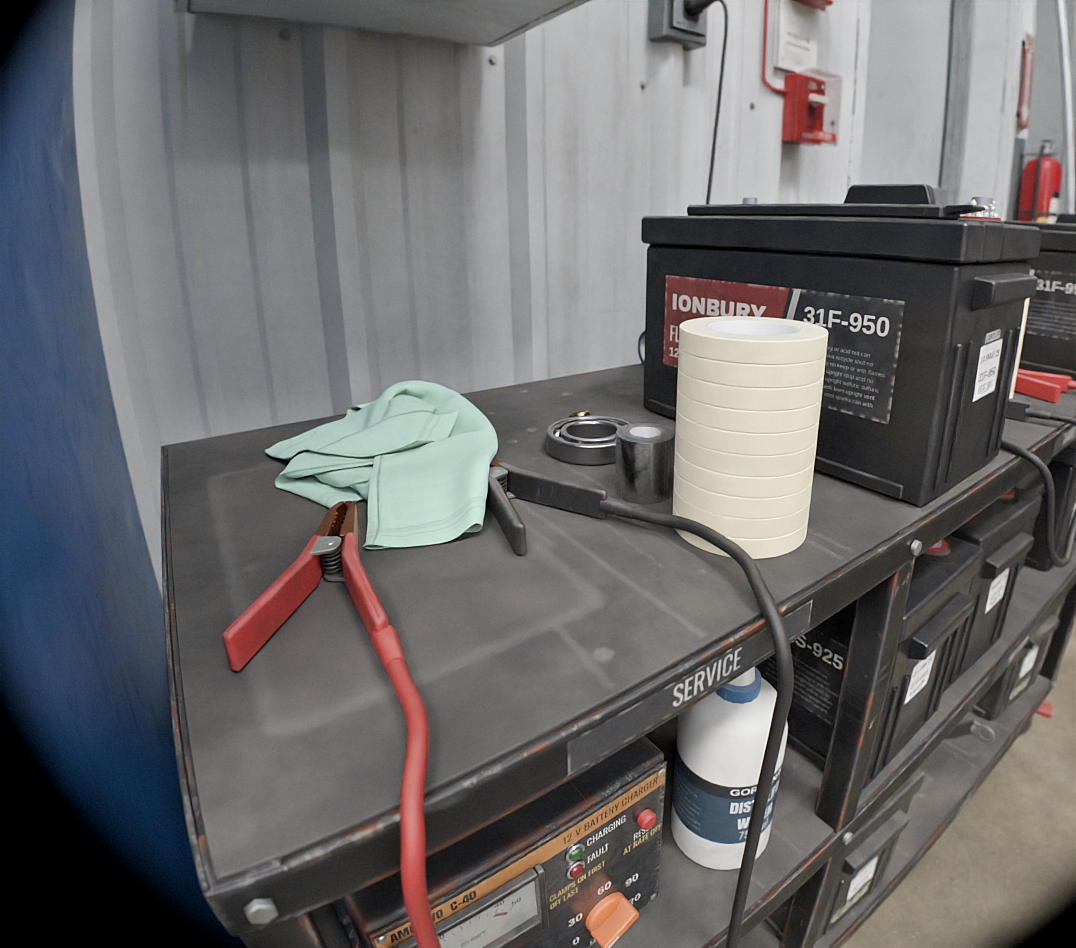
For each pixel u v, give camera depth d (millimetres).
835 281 468
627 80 1068
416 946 279
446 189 919
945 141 2179
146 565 678
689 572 364
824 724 557
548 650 296
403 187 878
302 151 785
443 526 406
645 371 665
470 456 462
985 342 452
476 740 240
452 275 956
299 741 233
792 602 336
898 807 625
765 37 1231
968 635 653
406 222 892
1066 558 586
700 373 364
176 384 752
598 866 372
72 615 311
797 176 1405
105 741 298
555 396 727
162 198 696
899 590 431
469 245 958
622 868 390
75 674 283
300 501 447
